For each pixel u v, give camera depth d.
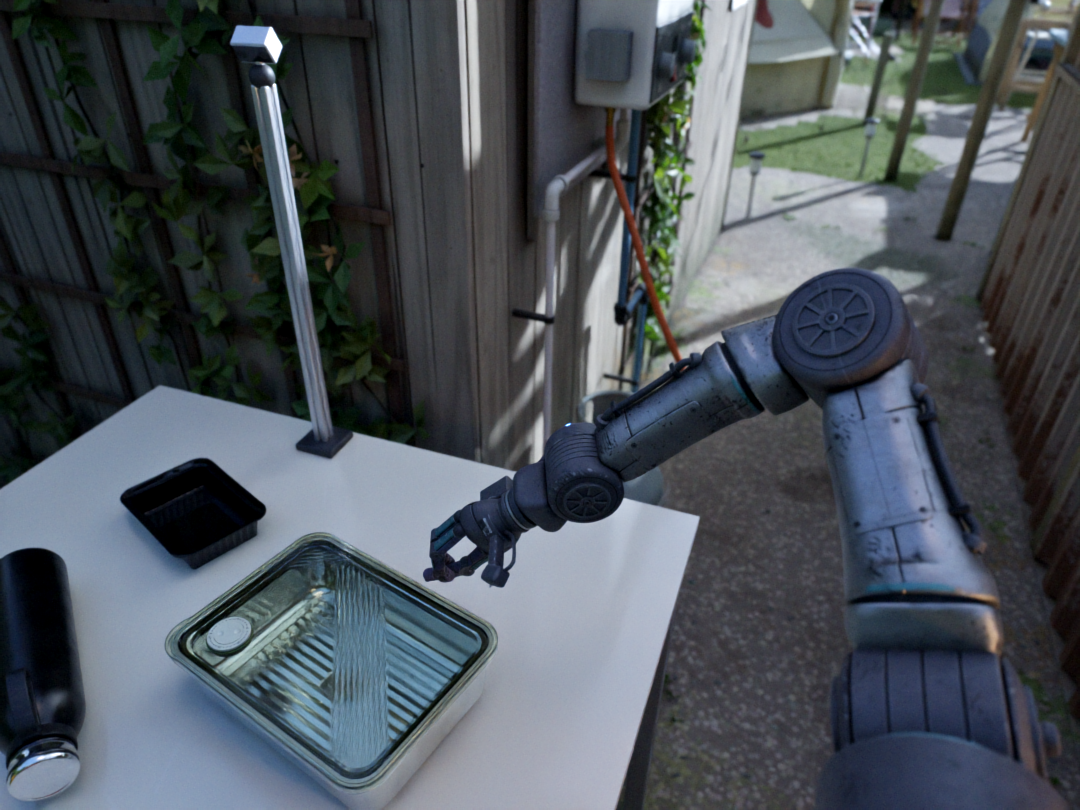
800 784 1.488
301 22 1.080
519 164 1.312
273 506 0.994
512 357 1.483
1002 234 3.206
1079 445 1.885
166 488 0.985
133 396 1.708
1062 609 1.768
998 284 3.083
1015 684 0.377
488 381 1.388
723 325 3.152
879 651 0.412
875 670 0.400
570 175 1.327
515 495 0.609
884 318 0.468
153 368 1.637
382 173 1.179
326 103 1.153
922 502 0.429
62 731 0.661
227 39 1.103
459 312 1.257
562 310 1.725
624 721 0.736
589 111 1.475
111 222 1.389
